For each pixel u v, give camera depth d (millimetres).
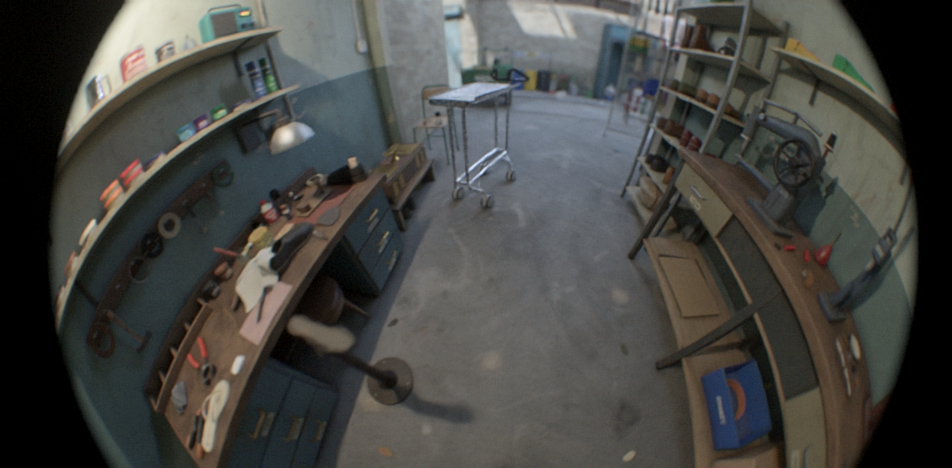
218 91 475
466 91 1378
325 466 657
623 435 758
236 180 700
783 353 304
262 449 401
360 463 699
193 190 485
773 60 393
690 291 1006
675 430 714
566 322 1192
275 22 573
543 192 2057
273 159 887
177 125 348
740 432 466
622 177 2299
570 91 5788
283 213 875
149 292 312
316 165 1208
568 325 1179
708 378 653
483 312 1255
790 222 493
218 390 347
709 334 655
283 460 467
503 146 2820
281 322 574
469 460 746
